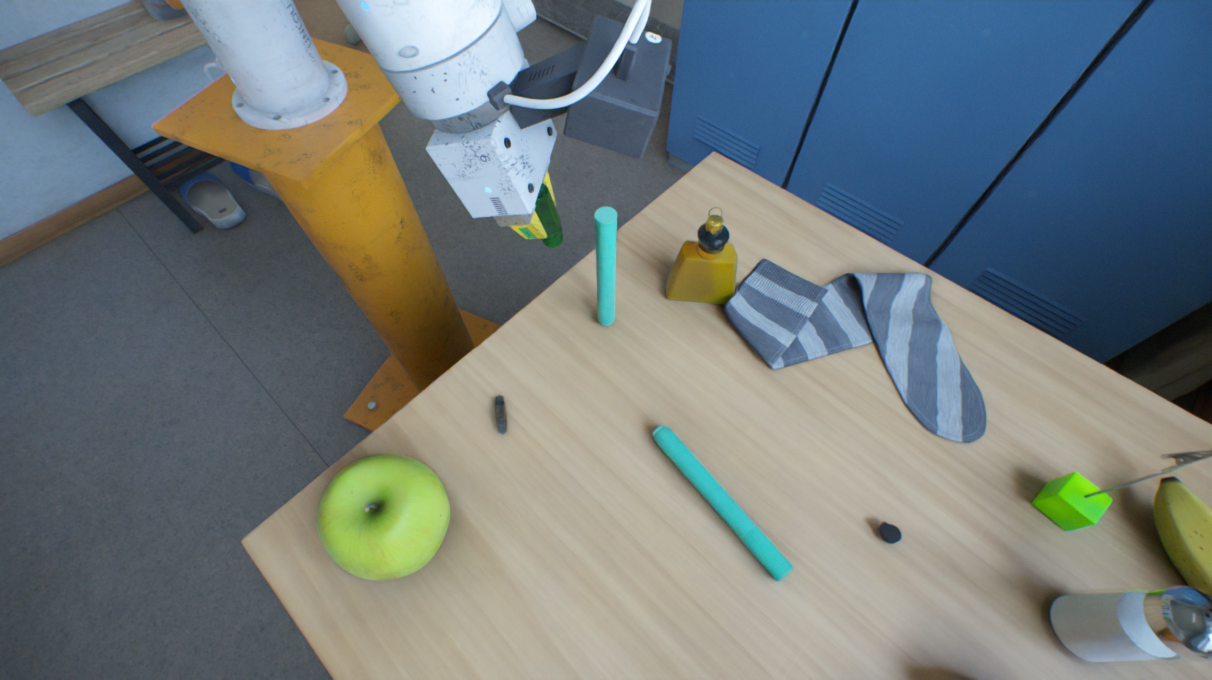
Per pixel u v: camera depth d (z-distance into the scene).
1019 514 0.359
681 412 0.400
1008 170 0.997
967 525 0.355
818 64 1.100
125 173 1.562
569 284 0.466
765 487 0.370
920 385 0.408
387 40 0.245
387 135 1.738
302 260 1.457
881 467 0.377
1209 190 0.808
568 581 0.339
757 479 0.373
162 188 1.384
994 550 0.347
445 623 0.327
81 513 1.099
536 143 0.337
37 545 1.066
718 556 0.346
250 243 1.491
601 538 0.353
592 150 1.690
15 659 0.961
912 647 0.318
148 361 1.291
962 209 1.087
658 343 0.433
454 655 0.318
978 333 0.435
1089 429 0.391
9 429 1.199
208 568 1.040
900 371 0.415
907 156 1.095
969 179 1.039
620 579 0.339
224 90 0.610
